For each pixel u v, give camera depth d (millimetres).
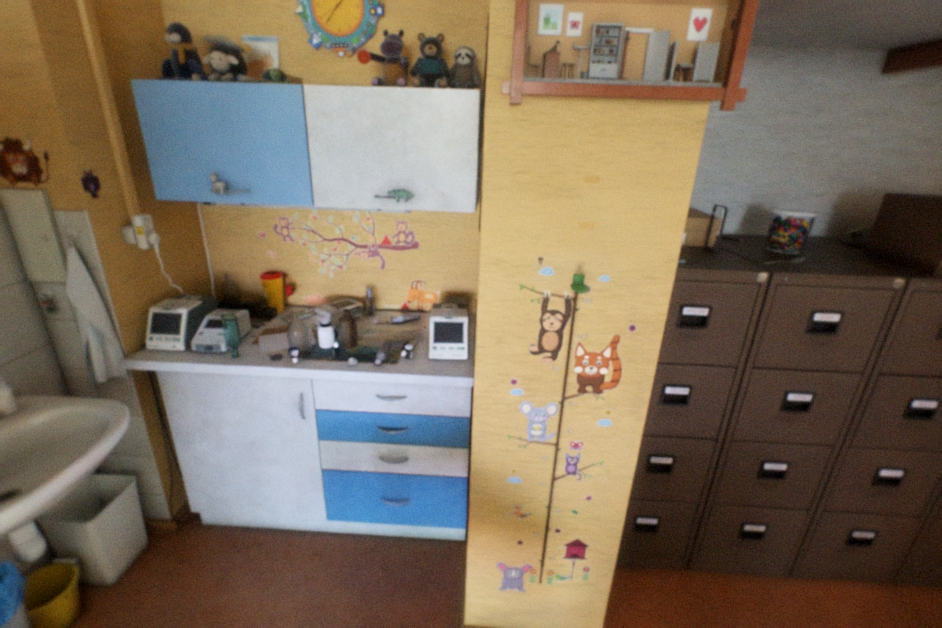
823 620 1719
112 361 1705
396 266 2151
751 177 1931
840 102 1813
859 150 1873
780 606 1766
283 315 2120
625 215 1068
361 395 1703
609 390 1241
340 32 1788
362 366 1687
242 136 1592
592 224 1079
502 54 959
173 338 1737
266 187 1653
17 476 1405
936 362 1507
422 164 1597
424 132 1559
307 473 1852
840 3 1204
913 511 1731
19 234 1533
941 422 1583
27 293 1596
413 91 1514
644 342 1184
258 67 1839
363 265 2157
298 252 2149
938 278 1415
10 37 1331
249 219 2102
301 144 1592
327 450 1804
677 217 1064
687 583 1845
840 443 1637
